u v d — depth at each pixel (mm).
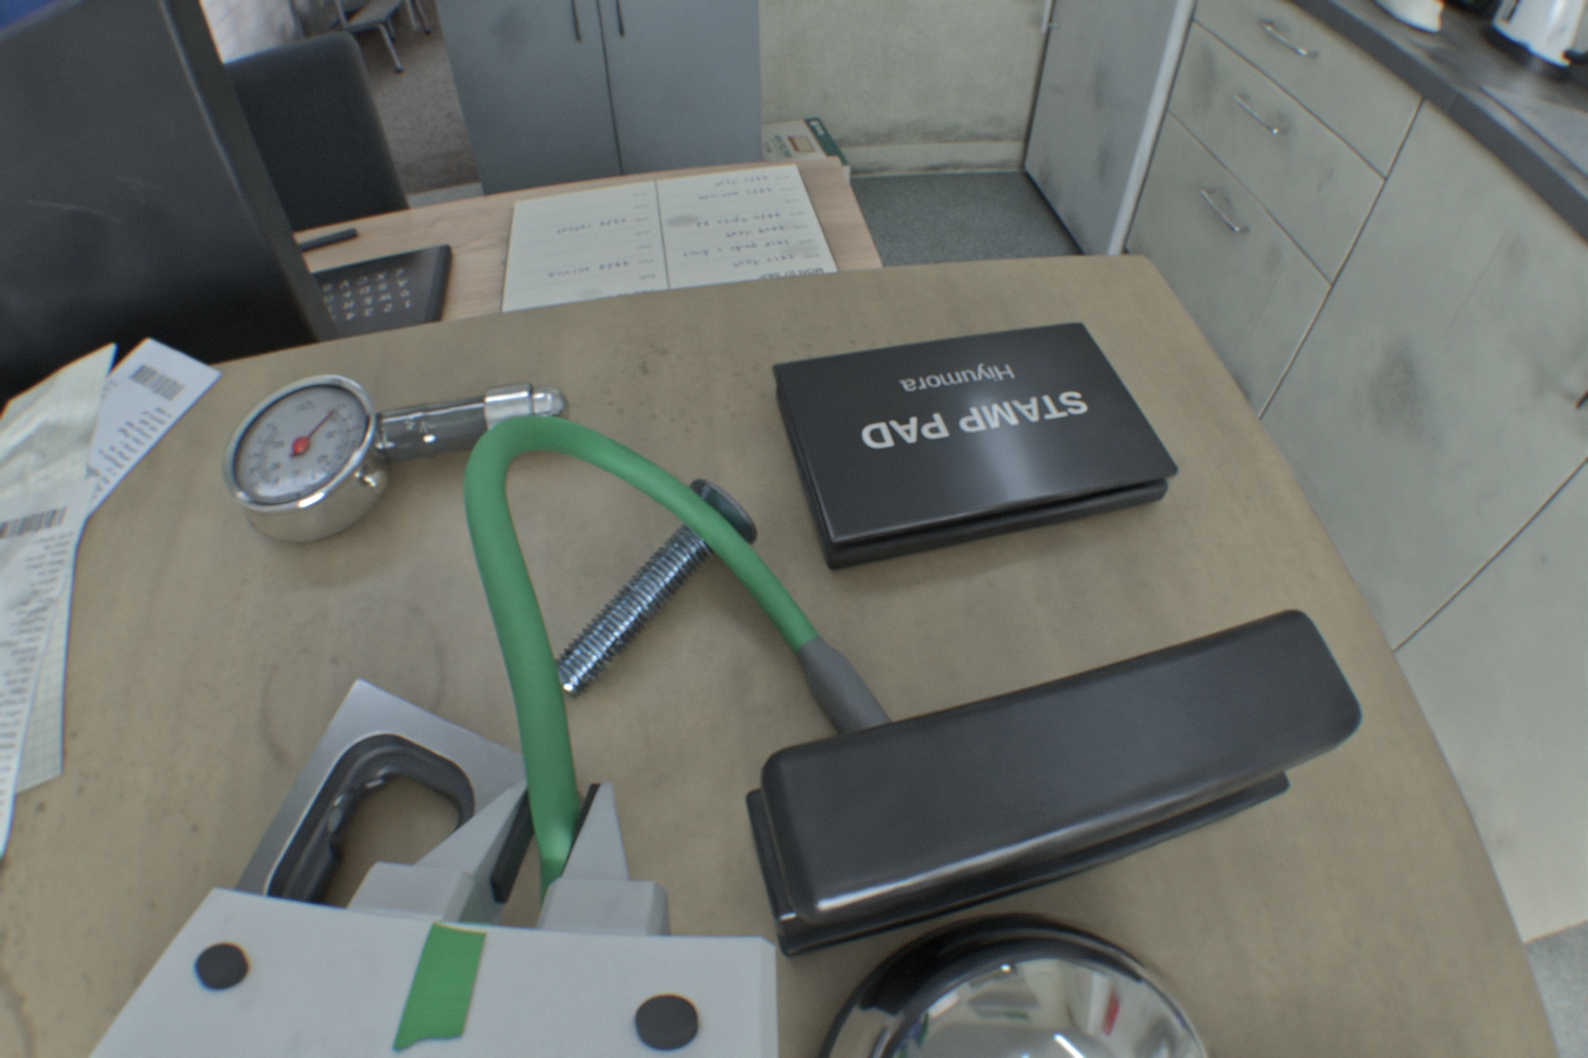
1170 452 259
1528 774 837
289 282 375
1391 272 1017
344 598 216
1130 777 146
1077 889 175
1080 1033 115
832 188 842
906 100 2041
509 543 129
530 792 116
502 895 104
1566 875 754
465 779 172
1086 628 218
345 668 202
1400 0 950
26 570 211
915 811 142
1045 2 1857
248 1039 56
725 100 1567
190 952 64
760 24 1804
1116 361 285
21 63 230
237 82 711
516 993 69
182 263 342
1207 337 1531
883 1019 130
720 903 172
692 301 298
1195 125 1423
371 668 203
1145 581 228
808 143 1939
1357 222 1065
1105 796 144
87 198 295
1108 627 218
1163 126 1532
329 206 867
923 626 218
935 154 2192
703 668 208
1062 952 132
